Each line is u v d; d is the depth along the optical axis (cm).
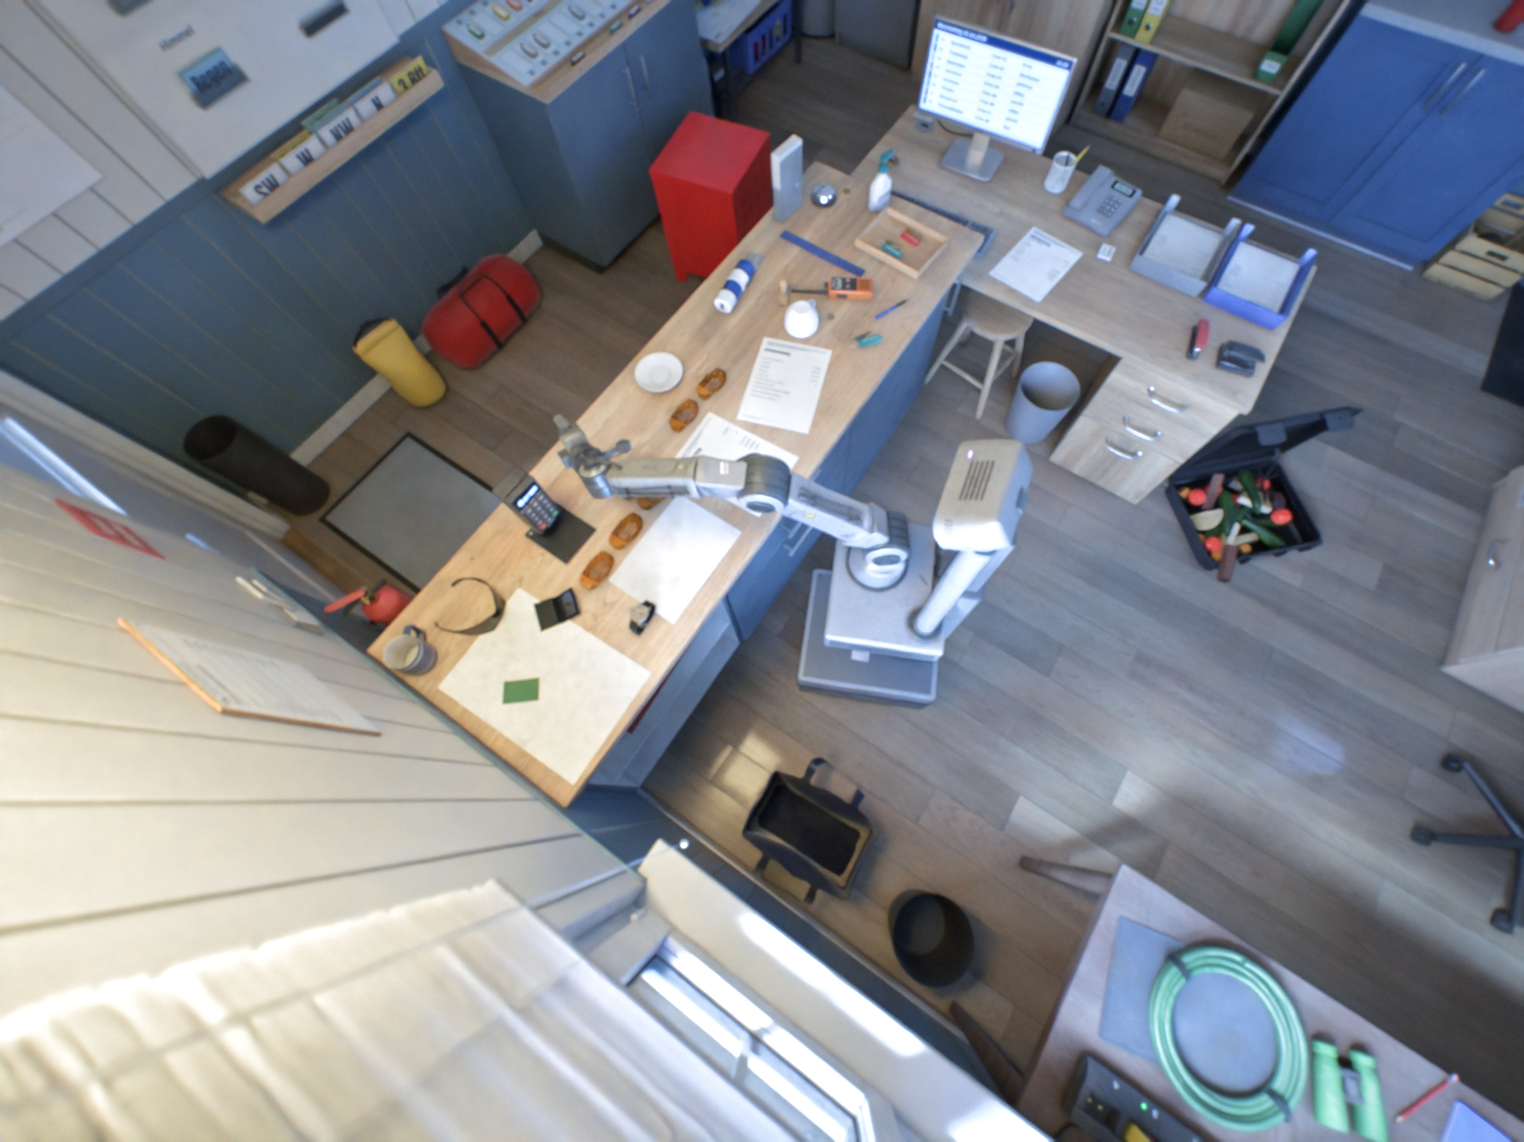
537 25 240.4
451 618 150.1
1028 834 217.1
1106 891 144.7
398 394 290.4
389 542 261.6
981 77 207.9
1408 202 283.5
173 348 214.8
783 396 172.0
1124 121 337.7
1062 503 263.7
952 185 230.6
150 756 57.5
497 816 103.0
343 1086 28.4
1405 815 217.1
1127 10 313.1
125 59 170.6
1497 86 241.3
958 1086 111.0
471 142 265.5
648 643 147.0
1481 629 225.1
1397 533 256.1
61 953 35.6
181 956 40.5
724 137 264.5
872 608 152.8
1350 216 299.0
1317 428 238.1
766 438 167.2
